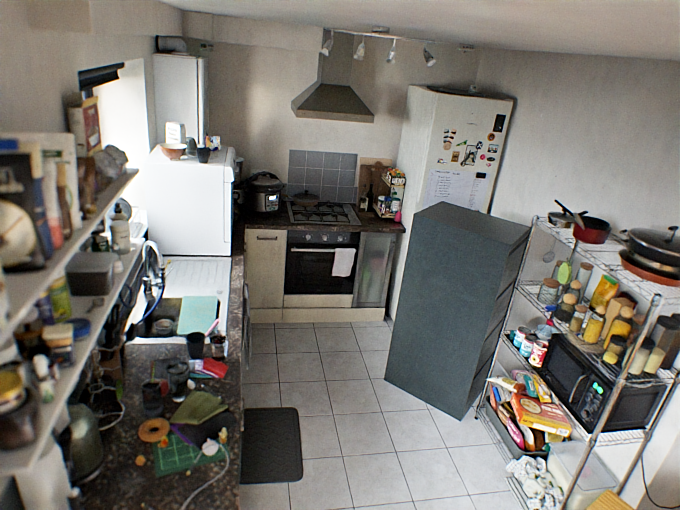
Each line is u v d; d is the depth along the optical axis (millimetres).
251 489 2444
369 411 3074
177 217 2774
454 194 3544
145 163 2607
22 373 1014
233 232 3313
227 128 3754
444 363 3019
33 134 1132
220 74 3572
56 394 1093
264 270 3699
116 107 2779
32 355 1068
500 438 2968
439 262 2833
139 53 2596
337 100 3452
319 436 2831
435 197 3525
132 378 1843
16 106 1223
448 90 3281
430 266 2879
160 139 3154
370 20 2001
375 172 4075
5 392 887
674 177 2082
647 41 1351
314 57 3646
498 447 2896
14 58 1203
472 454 2823
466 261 2722
